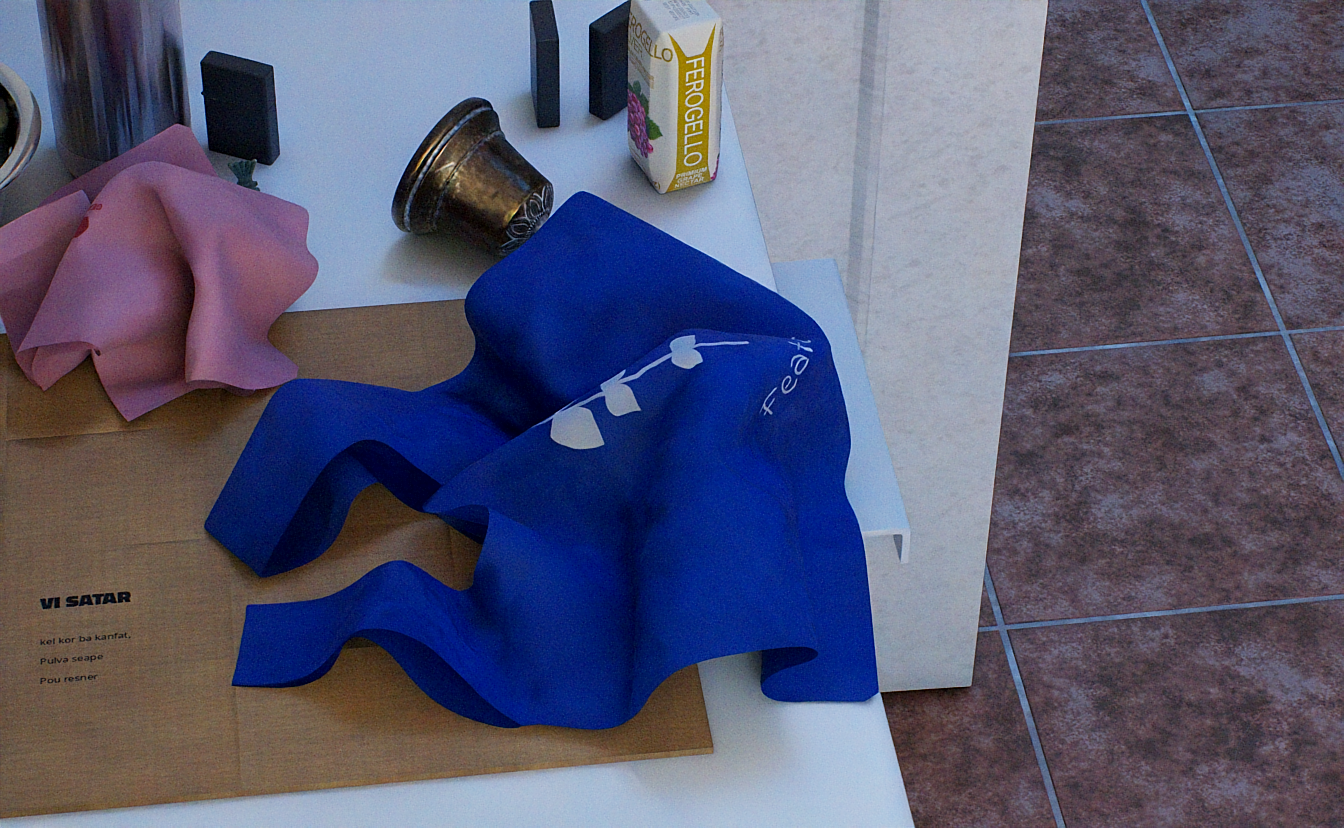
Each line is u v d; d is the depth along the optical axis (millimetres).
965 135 2224
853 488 1564
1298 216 3051
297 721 1422
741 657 1459
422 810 1391
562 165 1718
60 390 1577
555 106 1731
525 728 1421
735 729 1428
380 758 1407
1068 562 2711
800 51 2167
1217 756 2556
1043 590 2687
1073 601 2678
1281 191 3078
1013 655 2635
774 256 2283
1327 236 3030
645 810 1393
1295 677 2619
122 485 1529
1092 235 3026
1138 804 2518
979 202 2264
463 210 1627
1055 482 2782
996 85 2198
